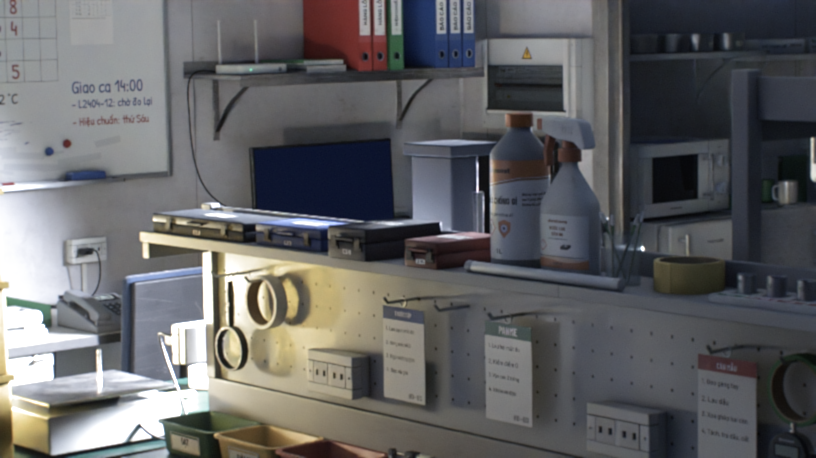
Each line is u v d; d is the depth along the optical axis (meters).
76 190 5.756
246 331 3.447
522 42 6.368
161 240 3.369
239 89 6.121
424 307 3.073
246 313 3.442
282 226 3.128
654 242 6.707
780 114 2.576
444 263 2.823
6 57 5.559
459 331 3.015
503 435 2.957
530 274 2.682
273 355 3.391
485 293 2.962
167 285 5.112
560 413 2.859
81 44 5.718
